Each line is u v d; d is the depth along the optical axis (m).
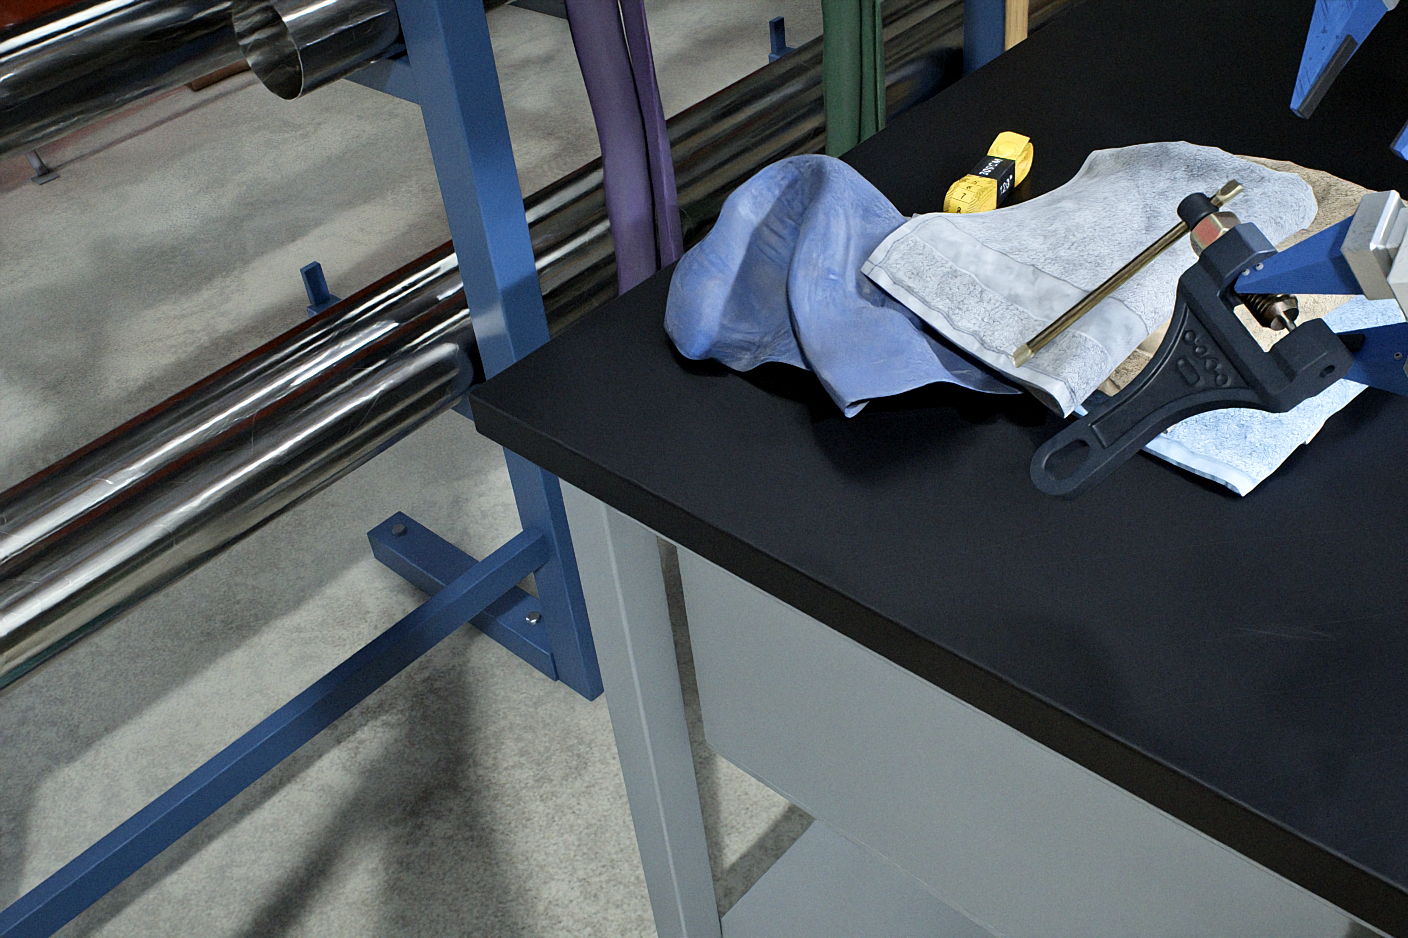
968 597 0.621
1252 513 0.645
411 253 2.586
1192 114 0.973
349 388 1.323
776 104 1.773
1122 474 0.676
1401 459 0.664
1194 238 0.506
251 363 1.366
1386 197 0.428
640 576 0.868
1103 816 0.707
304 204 2.797
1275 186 0.729
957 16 1.887
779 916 1.178
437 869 1.491
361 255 2.600
